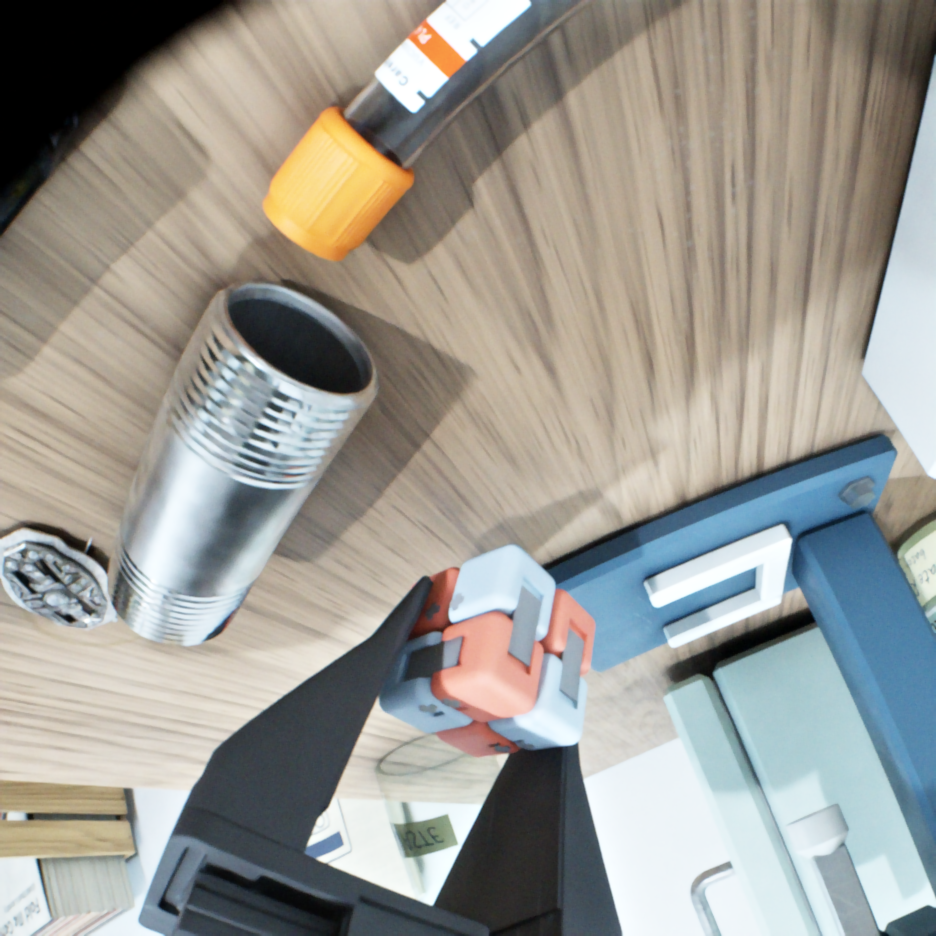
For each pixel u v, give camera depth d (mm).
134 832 830
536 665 129
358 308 80
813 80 61
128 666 135
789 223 94
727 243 96
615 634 265
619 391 133
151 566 81
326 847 738
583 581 204
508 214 74
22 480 66
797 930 369
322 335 77
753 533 217
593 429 144
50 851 625
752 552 215
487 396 117
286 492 82
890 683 222
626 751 643
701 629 276
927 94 61
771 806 381
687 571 217
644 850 717
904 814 248
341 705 95
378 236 68
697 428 160
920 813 224
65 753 150
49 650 108
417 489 137
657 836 716
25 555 77
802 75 60
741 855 377
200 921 68
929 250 90
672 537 200
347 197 50
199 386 60
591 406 134
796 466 195
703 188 81
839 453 193
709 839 708
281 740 83
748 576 258
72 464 72
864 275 114
